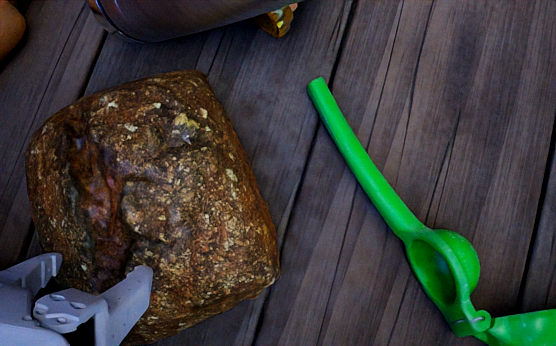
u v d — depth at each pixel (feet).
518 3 1.541
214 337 1.265
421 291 1.323
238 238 1.130
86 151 1.135
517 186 1.404
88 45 1.437
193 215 1.092
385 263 1.336
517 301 1.352
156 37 1.285
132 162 1.085
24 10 1.451
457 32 1.506
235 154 1.228
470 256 1.194
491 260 1.351
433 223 1.368
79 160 1.129
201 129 1.183
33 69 1.410
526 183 1.408
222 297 1.125
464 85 1.468
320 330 1.285
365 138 1.416
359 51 1.476
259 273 1.155
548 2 1.547
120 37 1.314
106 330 0.722
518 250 1.361
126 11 1.210
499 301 1.325
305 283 1.313
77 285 1.075
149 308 1.069
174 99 1.202
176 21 1.174
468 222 1.374
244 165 1.246
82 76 1.415
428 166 1.406
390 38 1.490
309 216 1.356
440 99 1.454
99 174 1.105
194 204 1.098
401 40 1.491
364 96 1.444
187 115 1.183
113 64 1.426
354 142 1.331
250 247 1.143
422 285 1.301
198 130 1.175
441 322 1.305
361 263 1.333
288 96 1.431
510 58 1.496
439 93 1.458
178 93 1.222
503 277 1.341
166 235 1.063
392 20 1.504
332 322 1.292
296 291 1.307
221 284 1.110
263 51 1.459
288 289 1.307
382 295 1.315
